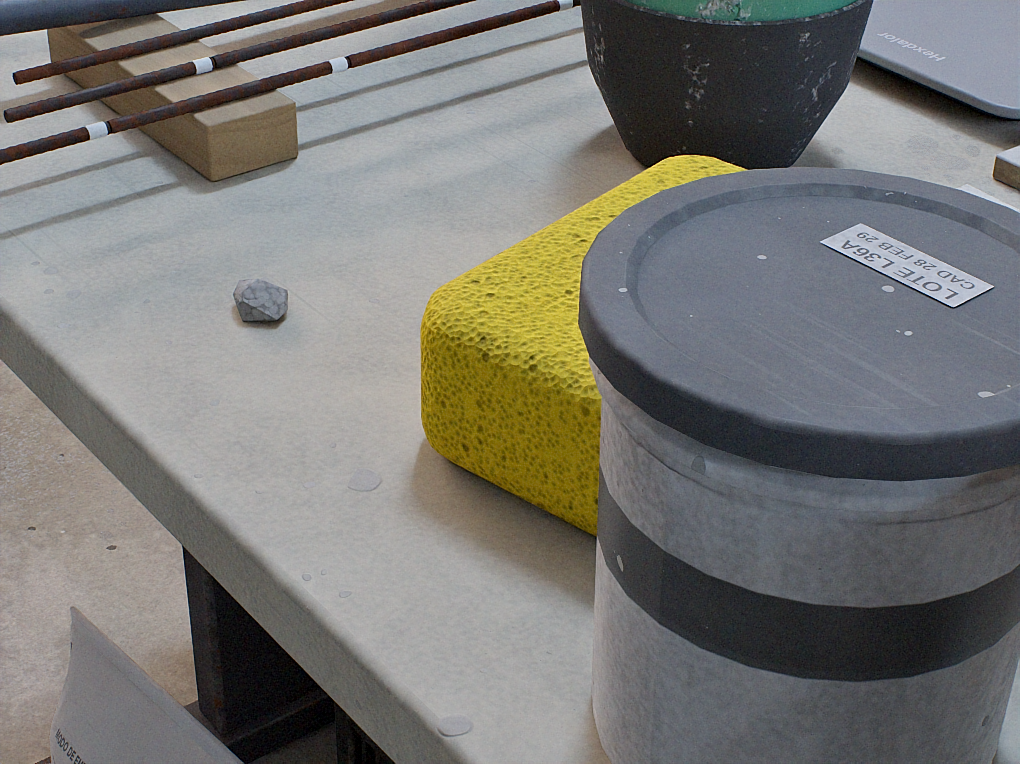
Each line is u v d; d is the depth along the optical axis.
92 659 1.164
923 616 0.417
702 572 0.423
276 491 0.594
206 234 0.743
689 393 0.393
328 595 0.550
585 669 0.523
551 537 0.575
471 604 0.547
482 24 0.854
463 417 0.583
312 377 0.652
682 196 0.470
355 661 0.530
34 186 0.777
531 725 0.503
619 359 0.408
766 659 0.427
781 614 0.418
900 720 0.435
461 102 0.857
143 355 0.663
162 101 0.794
